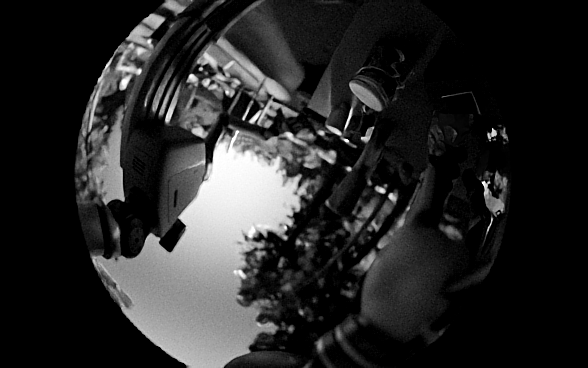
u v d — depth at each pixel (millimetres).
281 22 711
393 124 327
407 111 223
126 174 146
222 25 197
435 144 136
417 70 101
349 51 163
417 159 403
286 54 1356
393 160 648
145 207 166
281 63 1663
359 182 373
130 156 148
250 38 1101
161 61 125
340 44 155
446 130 103
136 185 162
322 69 1368
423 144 284
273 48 1278
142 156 165
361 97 151
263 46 1272
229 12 156
